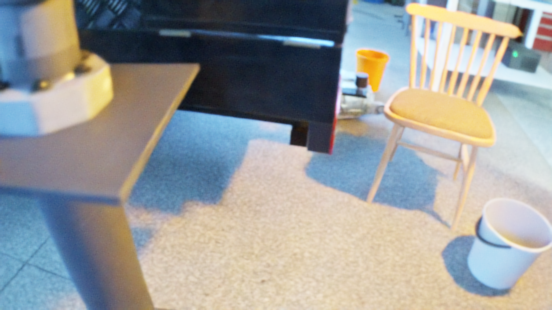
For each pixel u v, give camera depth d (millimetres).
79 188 290
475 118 1268
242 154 1854
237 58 623
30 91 350
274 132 2065
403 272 1229
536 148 2063
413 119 1283
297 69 611
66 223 452
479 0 3159
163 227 1377
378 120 2262
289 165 1788
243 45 608
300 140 1198
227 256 1273
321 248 1326
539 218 1139
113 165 322
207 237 1348
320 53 587
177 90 475
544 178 1768
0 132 359
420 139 2078
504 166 1860
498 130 2249
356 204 1552
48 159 324
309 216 1476
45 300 1030
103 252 505
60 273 1132
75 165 318
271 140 1987
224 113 1241
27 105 340
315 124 730
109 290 545
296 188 1633
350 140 2027
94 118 400
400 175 1752
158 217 1424
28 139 354
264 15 577
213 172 1709
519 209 1206
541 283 1156
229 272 1211
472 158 1276
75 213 449
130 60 669
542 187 1694
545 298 1097
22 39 332
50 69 364
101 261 509
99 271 516
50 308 1007
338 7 545
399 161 1861
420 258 1286
